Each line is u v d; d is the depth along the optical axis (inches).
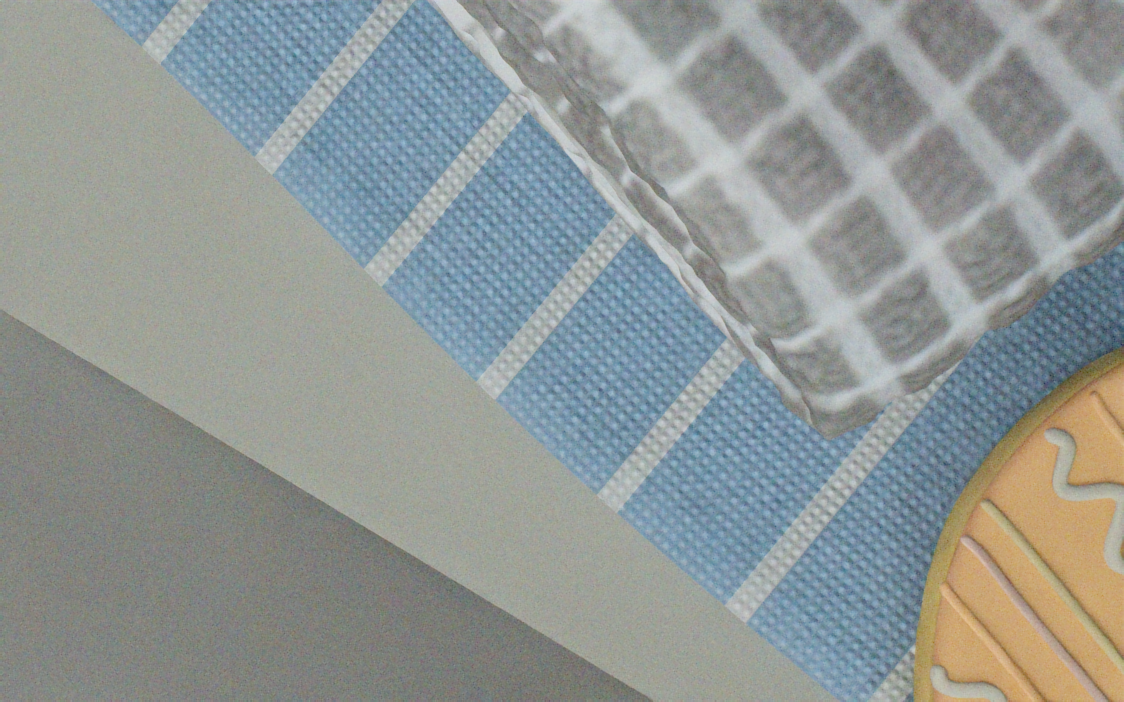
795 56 11.16
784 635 14.05
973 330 11.66
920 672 13.81
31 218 14.16
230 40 14.15
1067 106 11.33
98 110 14.19
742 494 14.08
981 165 11.26
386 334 14.15
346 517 2.39
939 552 13.84
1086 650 13.69
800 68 11.16
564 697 2.42
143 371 14.13
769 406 14.10
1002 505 13.68
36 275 14.15
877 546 14.08
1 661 2.01
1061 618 13.68
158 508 2.23
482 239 14.12
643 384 14.10
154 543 2.20
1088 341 14.13
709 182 11.12
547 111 12.46
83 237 14.16
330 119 14.14
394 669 2.29
